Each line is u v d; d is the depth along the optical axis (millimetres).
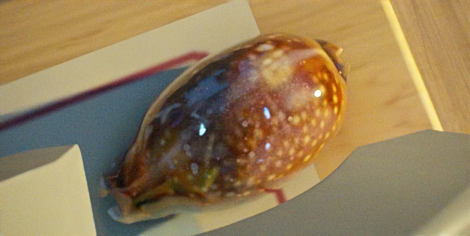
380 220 150
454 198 156
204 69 306
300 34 320
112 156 326
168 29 331
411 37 1142
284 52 306
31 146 324
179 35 331
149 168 304
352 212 154
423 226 147
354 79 335
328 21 336
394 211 153
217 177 299
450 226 149
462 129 1136
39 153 220
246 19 334
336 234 148
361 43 336
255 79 299
